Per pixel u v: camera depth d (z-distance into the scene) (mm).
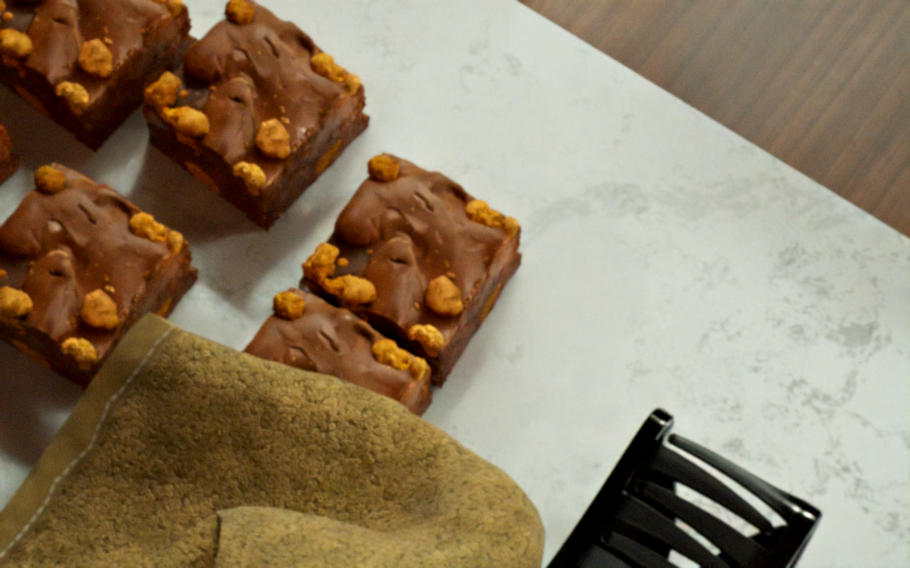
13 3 634
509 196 638
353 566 525
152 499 576
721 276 628
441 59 656
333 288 597
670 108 650
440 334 593
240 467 569
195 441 571
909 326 622
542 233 633
